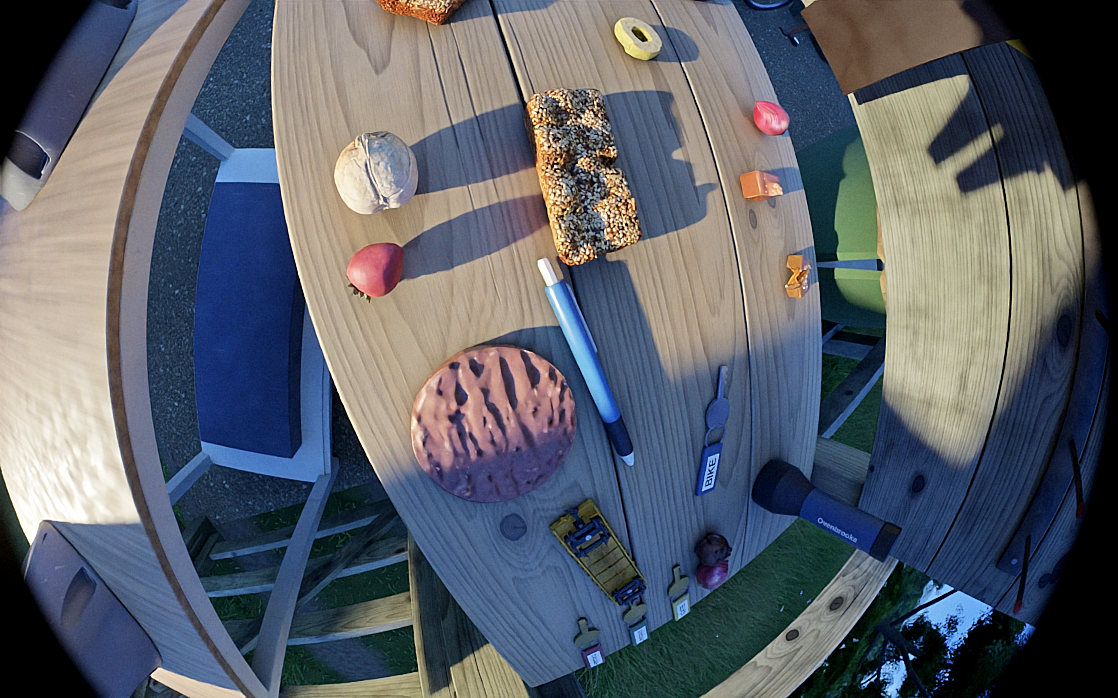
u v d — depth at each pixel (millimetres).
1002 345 93
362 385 159
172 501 471
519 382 178
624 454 206
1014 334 79
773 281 249
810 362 289
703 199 212
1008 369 87
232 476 853
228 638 177
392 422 166
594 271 192
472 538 191
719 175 216
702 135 205
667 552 255
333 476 885
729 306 232
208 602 171
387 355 161
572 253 166
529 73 160
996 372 100
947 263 135
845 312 413
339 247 145
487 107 157
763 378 260
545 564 213
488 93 156
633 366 210
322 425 831
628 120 185
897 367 204
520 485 188
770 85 228
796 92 1527
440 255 163
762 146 229
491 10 145
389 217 151
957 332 137
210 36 100
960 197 104
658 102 190
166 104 98
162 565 121
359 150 113
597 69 173
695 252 215
